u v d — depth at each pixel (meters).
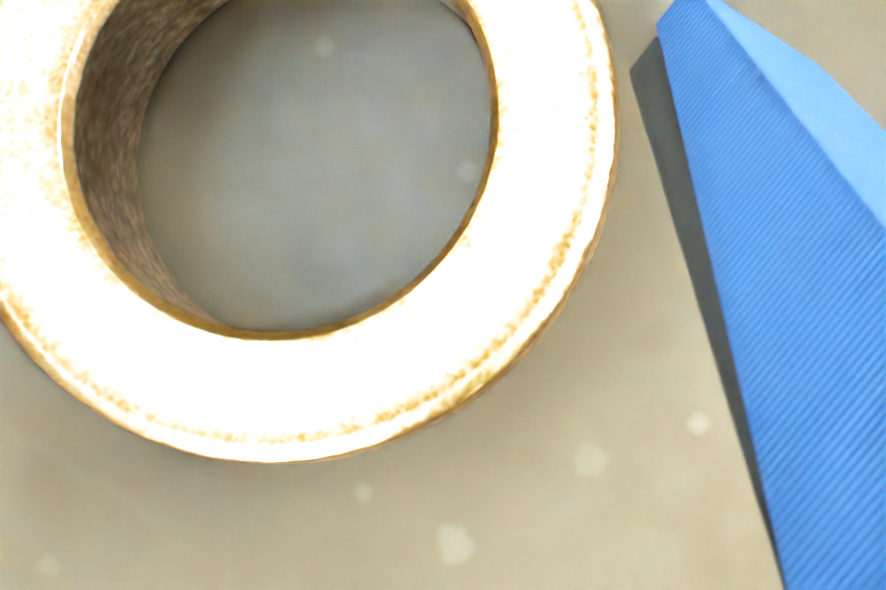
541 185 0.116
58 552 0.128
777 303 0.059
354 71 0.132
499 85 0.117
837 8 0.130
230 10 0.133
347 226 0.130
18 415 0.129
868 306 0.055
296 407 0.115
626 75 0.130
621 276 0.128
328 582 0.126
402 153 0.130
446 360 0.115
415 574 0.126
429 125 0.131
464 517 0.126
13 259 0.117
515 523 0.126
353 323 0.116
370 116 0.131
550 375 0.127
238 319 0.129
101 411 0.116
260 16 0.133
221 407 0.115
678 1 0.080
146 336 0.116
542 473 0.126
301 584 0.126
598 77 0.117
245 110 0.132
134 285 0.117
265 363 0.115
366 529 0.126
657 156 0.074
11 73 0.119
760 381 0.057
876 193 0.061
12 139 0.119
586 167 0.116
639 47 0.131
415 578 0.126
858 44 0.130
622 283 0.128
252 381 0.115
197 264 0.130
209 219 0.130
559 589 0.125
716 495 0.125
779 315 0.058
